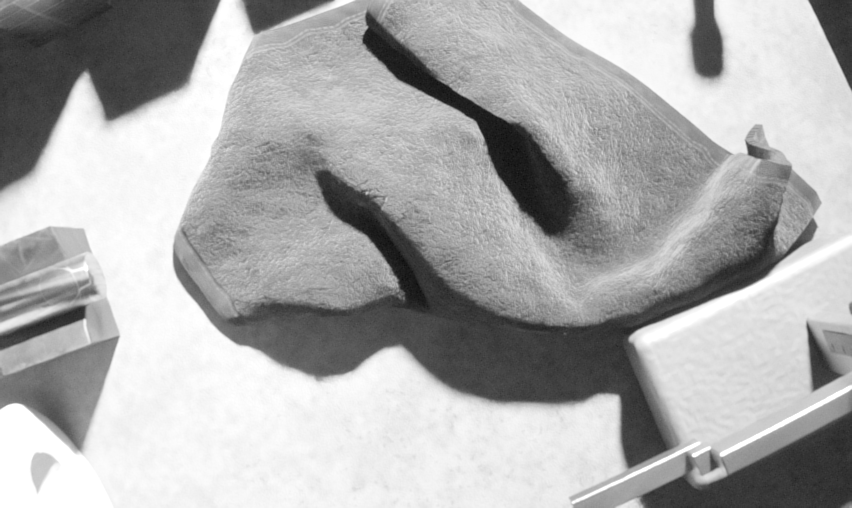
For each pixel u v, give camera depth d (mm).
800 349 380
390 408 402
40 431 369
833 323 355
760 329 382
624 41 446
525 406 404
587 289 402
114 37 438
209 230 407
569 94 418
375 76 431
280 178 409
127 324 406
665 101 431
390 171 396
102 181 421
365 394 403
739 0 453
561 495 395
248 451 395
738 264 383
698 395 375
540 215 413
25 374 399
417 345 409
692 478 369
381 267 397
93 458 391
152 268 413
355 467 395
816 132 438
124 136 427
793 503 397
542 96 411
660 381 376
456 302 390
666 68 443
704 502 396
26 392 397
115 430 395
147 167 424
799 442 403
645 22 448
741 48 447
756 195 381
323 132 405
